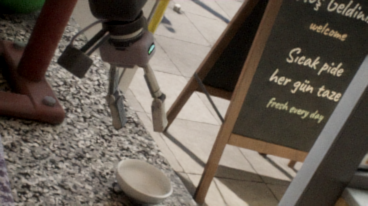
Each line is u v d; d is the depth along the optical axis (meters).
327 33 3.230
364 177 2.663
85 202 1.118
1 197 0.950
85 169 1.185
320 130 3.365
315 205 2.638
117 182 1.161
